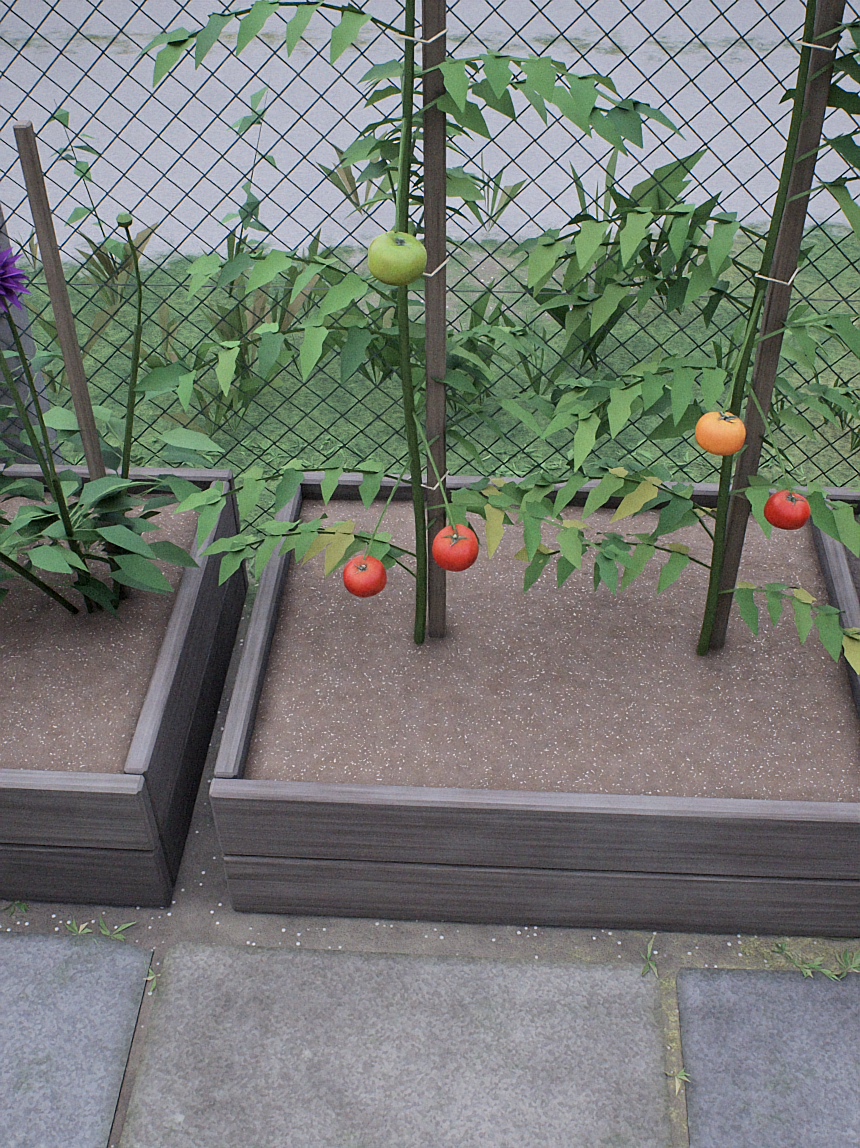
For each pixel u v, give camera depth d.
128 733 2.001
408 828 1.885
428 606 2.108
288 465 1.904
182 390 1.671
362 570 1.811
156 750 1.953
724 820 1.832
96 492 1.929
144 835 1.935
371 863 1.953
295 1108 1.812
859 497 2.368
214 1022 1.912
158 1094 1.827
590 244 1.601
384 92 1.648
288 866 1.966
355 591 1.809
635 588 2.238
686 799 1.845
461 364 1.899
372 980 1.965
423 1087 1.835
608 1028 1.903
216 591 2.337
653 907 1.983
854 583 2.244
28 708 2.037
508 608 2.205
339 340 3.077
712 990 1.947
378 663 2.106
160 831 2.001
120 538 1.909
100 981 1.965
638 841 1.875
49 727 2.007
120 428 2.142
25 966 1.984
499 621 2.176
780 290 1.697
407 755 1.962
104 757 1.962
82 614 2.200
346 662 2.107
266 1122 1.796
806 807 1.832
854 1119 1.792
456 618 2.184
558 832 1.871
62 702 2.045
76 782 1.877
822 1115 1.797
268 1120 1.799
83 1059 1.869
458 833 1.886
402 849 1.920
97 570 2.286
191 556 2.254
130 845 1.954
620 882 1.944
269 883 1.999
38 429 2.129
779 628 2.156
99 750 1.974
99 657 2.124
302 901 2.026
